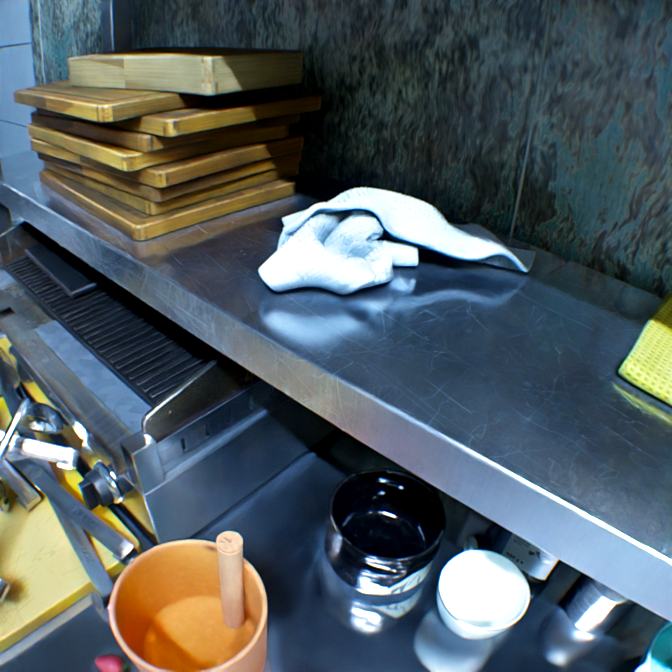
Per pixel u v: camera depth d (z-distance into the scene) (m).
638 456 0.258
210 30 0.688
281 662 0.439
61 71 1.043
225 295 0.380
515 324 0.367
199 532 0.560
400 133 0.567
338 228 0.415
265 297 0.380
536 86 0.441
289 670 0.433
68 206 0.535
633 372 0.308
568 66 0.411
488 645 0.455
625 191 0.428
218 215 0.505
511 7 0.418
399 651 0.453
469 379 0.311
